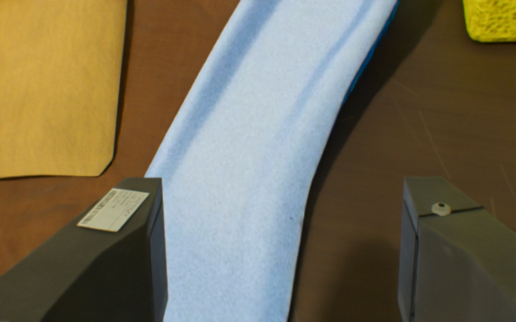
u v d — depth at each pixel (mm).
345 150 253
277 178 237
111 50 277
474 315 121
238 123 248
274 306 222
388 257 232
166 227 237
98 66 272
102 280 126
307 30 259
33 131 258
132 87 276
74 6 285
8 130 262
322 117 243
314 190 247
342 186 246
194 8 293
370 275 229
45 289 114
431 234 129
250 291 224
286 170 238
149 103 271
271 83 253
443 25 275
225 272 229
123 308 132
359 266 231
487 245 123
